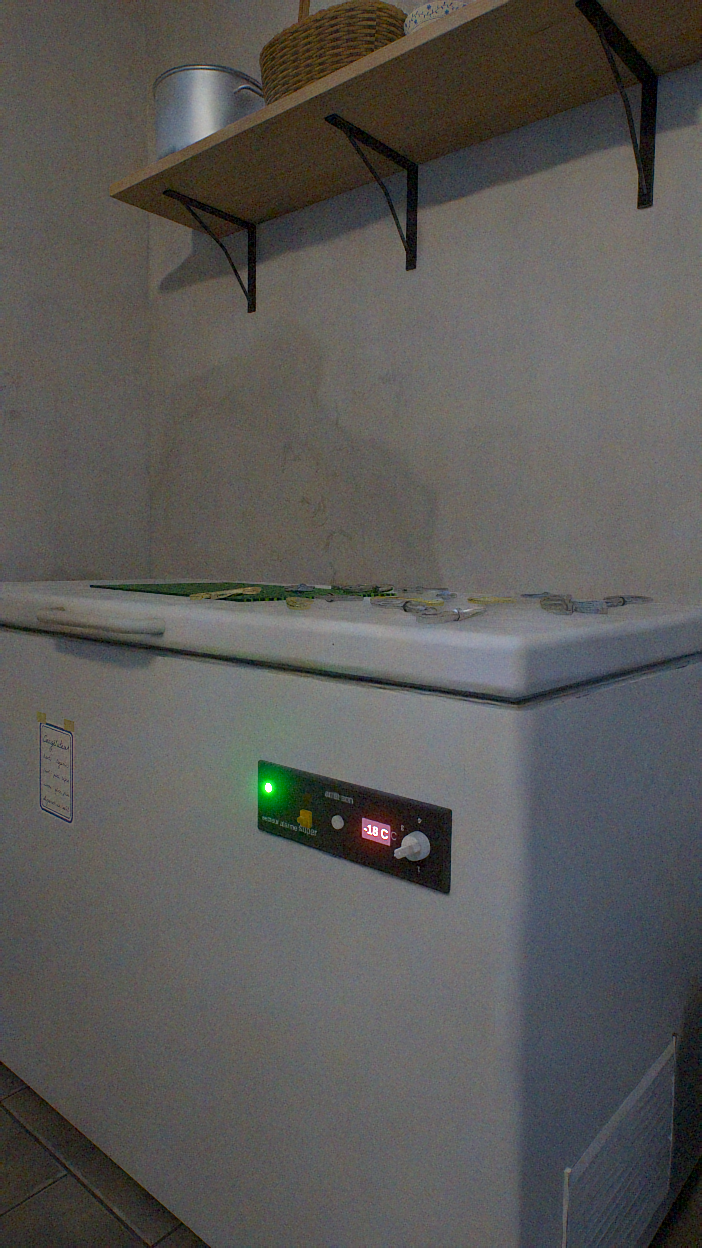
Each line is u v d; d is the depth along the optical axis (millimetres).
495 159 1443
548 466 1407
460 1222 762
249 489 1910
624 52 1182
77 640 1175
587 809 803
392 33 1337
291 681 873
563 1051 796
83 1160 1234
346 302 1686
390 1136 814
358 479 1689
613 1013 890
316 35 1355
